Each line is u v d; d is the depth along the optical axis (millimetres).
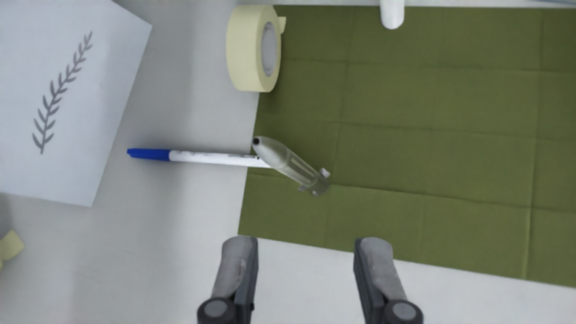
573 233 254
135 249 322
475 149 275
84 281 328
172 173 325
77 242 335
